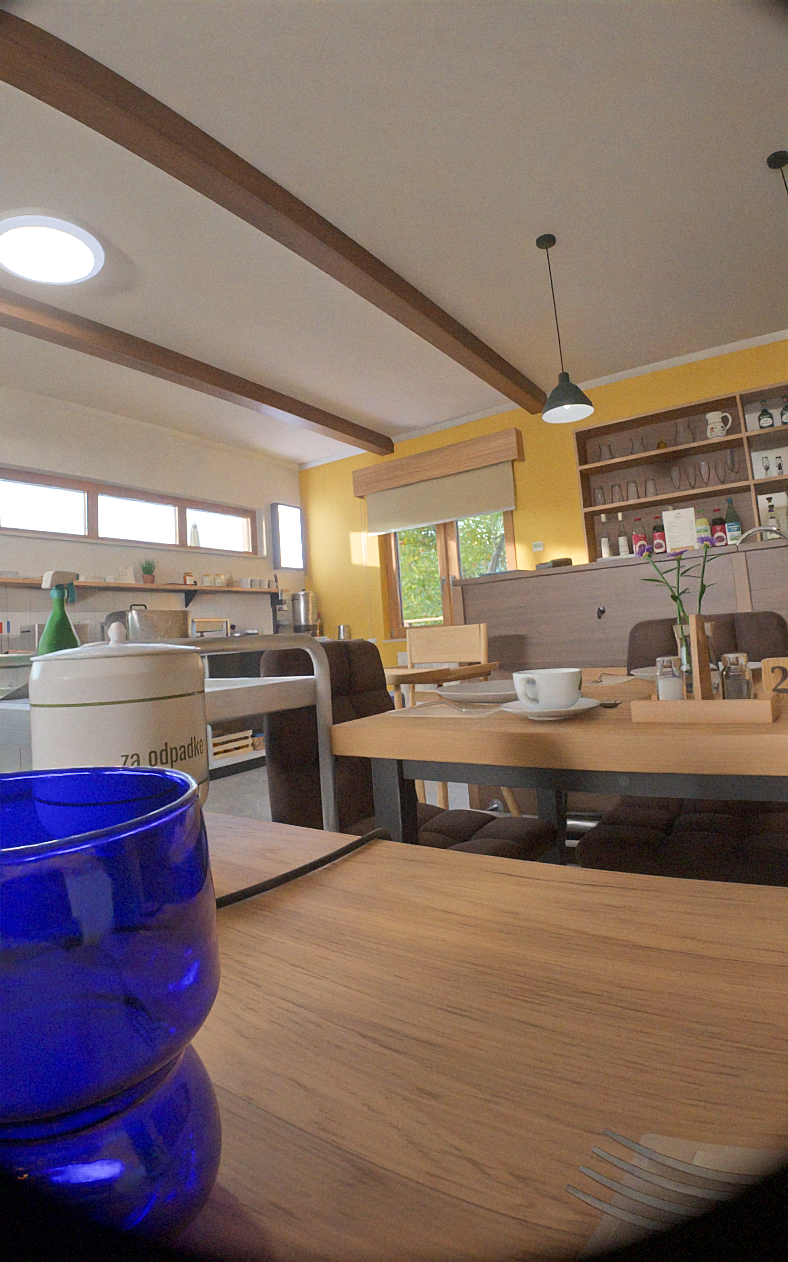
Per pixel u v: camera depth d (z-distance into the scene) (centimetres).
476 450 478.7
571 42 167.8
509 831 123.7
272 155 210.4
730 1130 12.9
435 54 171.8
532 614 234.2
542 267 294.2
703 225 261.7
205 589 471.9
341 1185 12.7
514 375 407.1
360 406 460.8
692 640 75.9
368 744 92.0
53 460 400.6
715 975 20.4
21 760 303.6
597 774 78.5
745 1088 14.4
